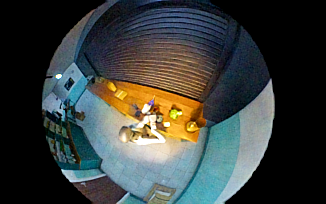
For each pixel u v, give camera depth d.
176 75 0.901
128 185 0.880
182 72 0.817
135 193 0.725
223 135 0.835
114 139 1.622
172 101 1.026
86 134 1.675
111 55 0.931
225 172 0.305
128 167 1.208
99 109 2.246
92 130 1.773
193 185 0.664
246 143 0.248
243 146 0.279
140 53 0.787
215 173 0.469
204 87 0.831
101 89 1.439
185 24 0.285
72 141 0.701
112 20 0.228
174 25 0.334
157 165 1.240
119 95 1.168
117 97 1.189
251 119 0.285
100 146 1.481
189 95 1.107
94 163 0.910
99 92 1.386
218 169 0.477
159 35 0.488
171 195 0.638
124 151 1.446
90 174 0.525
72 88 2.245
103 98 1.238
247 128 0.324
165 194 0.640
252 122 0.254
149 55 0.778
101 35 0.485
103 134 1.701
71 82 1.996
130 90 1.240
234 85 0.429
